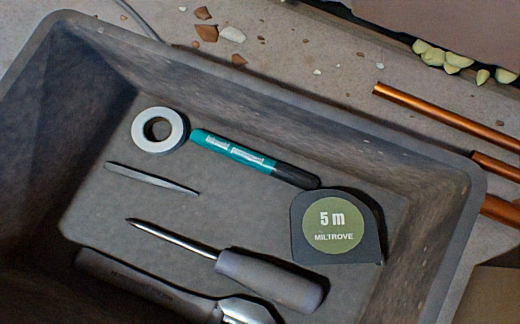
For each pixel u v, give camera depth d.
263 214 0.404
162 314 0.387
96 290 0.394
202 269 0.395
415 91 0.434
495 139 0.406
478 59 0.393
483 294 0.349
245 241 0.399
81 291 0.394
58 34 0.321
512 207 0.383
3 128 0.312
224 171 0.416
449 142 0.420
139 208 0.411
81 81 0.373
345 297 0.383
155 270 0.396
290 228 0.388
